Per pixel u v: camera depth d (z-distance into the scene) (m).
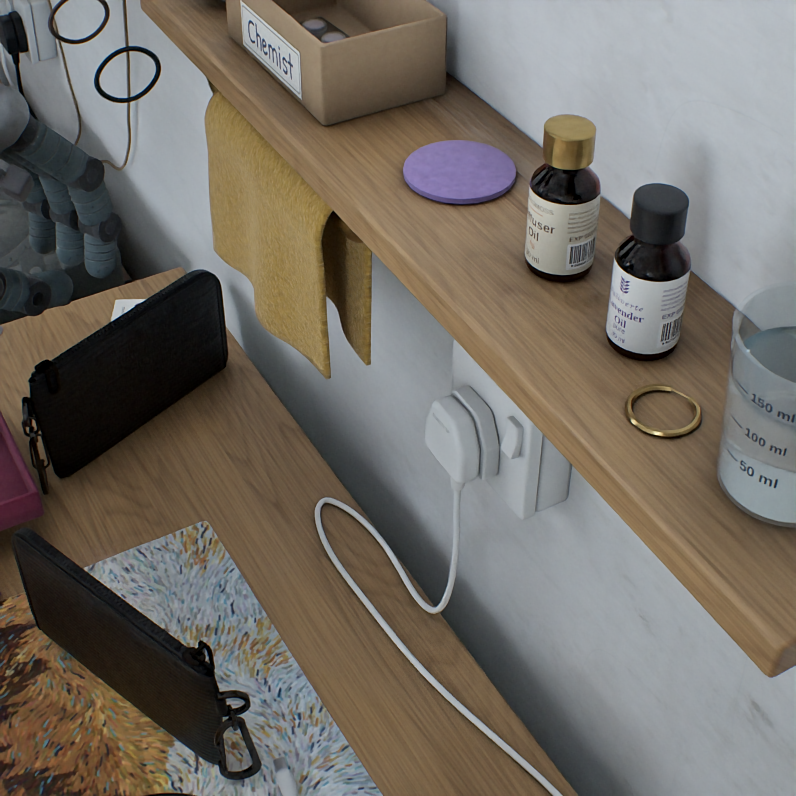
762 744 0.713
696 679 0.757
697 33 0.570
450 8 0.755
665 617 0.767
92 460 1.094
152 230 1.527
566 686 0.922
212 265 1.354
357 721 0.904
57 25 1.638
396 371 1.010
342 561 1.014
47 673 0.930
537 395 0.568
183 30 0.829
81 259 1.130
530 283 0.624
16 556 0.907
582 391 0.567
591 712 0.899
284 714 0.907
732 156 0.578
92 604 0.851
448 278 0.627
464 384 0.822
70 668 0.934
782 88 0.533
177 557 1.015
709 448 0.541
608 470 0.534
